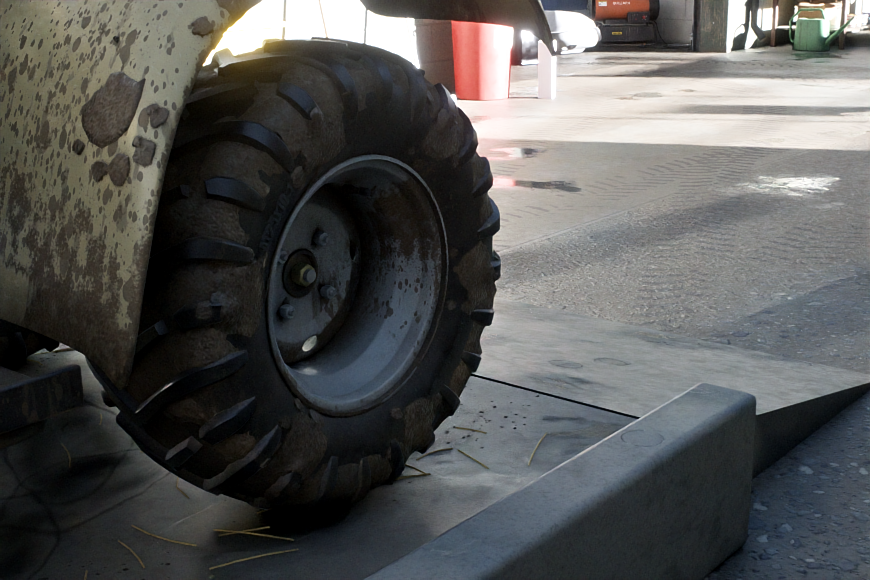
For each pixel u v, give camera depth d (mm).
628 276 3356
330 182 1543
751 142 5605
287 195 1388
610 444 1599
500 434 1868
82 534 1565
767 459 2105
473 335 1713
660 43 11414
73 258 1265
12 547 1532
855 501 1980
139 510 1630
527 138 5816
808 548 1828
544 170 4973
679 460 1600
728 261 3499
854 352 2703
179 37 1227
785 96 7294
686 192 4488
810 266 3431
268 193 1363
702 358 2549
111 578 1453
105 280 1234
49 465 1778
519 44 9399
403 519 1594
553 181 4736
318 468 1507
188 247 1312
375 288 1698
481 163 1672
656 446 1590
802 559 1796
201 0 1241
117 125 1232
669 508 1601
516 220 4068
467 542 1340
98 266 1241
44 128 1309
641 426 1657
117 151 1231
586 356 2430
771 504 1975
